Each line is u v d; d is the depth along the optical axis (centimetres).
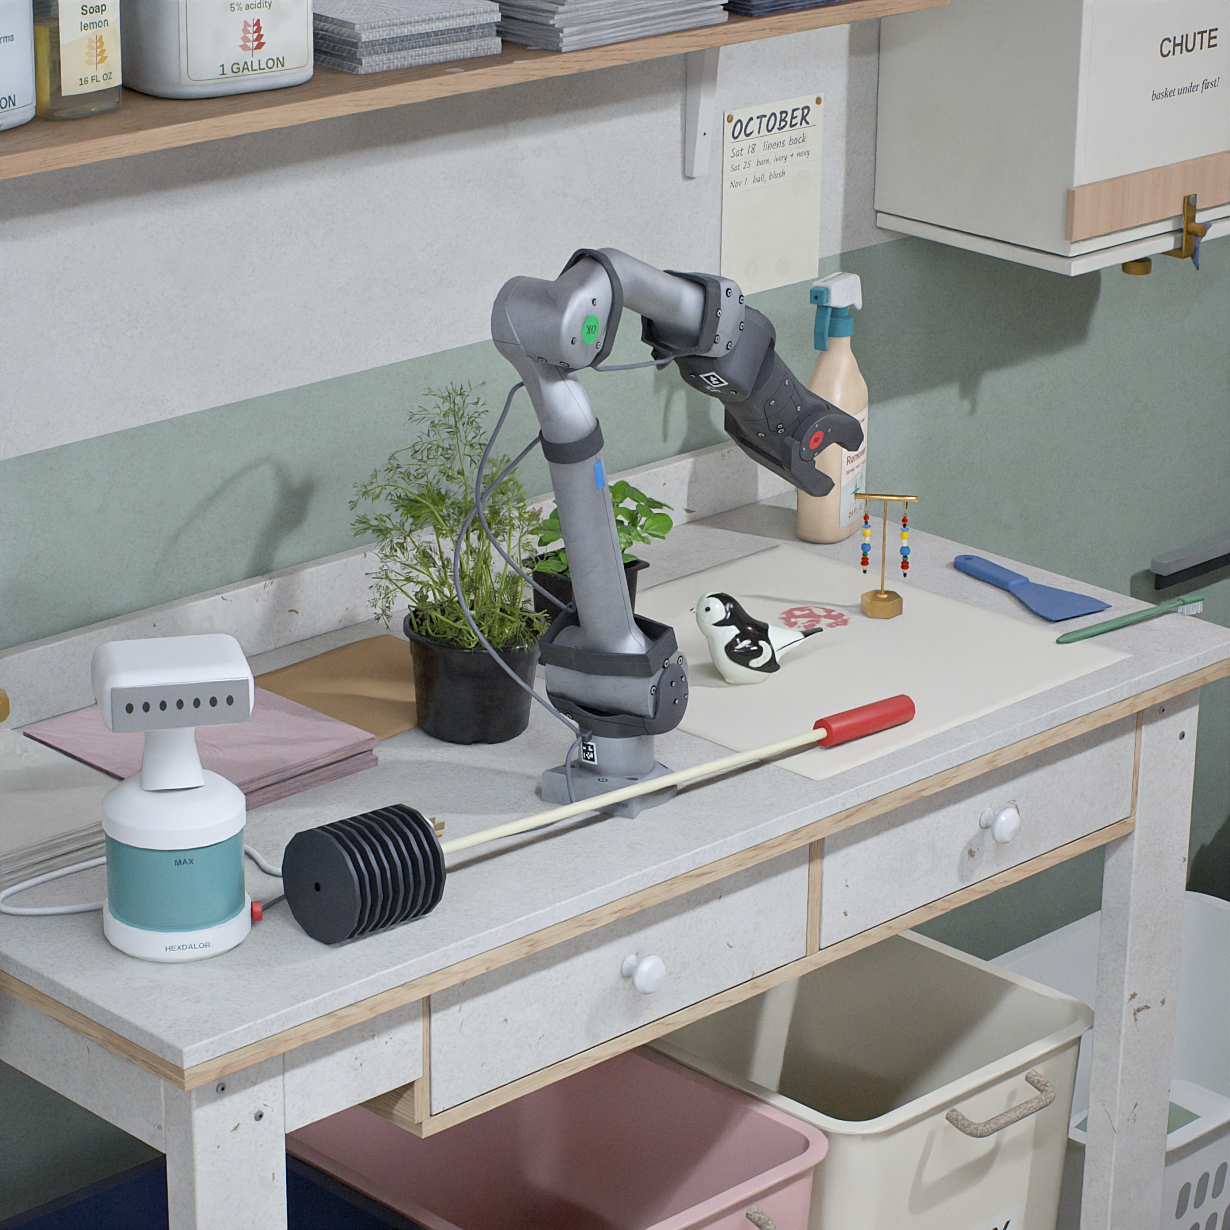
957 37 380.8
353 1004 279.5
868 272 397.5
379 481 354.1
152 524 335.3
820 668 343.3
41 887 294.4
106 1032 275.2
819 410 327.8
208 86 300.6
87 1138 349.1
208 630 339.6
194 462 337.0
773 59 378.1
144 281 327.4
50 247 319.0
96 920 288.7
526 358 291.1
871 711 326.2
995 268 412.9
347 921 282.3
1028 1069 364.4
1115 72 374.3
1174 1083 448.4
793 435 326.5
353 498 352.3
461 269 354.6
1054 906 453.7
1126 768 350.4
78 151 286.2
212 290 333.2
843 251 393.7
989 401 418.4
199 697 273.3
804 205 387.0
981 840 336.7
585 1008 303.4
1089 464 435.1
